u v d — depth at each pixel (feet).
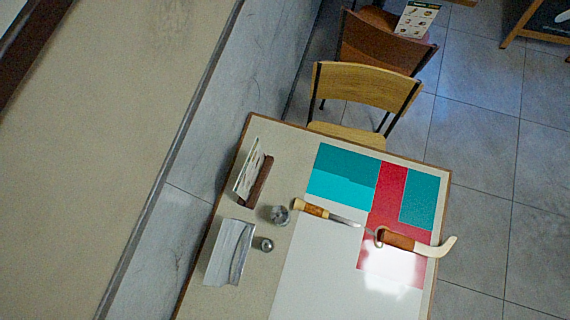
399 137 5.747
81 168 1.161
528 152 5.698
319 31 6.432
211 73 2.002
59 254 1.176
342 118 5.846
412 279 2.698
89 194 1.243
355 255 2.751
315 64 3.154
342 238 2.793
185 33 1.603
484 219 5.317
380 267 2.724
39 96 0.916
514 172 5.578
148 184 1.671
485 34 6.474
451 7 6.682
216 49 1.988
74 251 1.252
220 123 2.505
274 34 3.376
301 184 2.942
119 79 1.224
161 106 1.577
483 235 5.236
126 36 1.195
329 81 3.412
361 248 2.770
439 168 3.012
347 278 2.692
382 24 4.708
